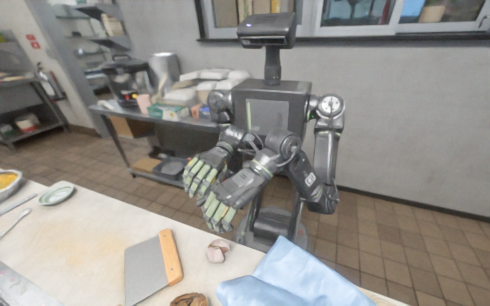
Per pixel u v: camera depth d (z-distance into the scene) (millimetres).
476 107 1239
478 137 1319
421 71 1243
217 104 765
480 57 1115
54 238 539
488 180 1435
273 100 673
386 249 1434
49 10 2268
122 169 2371
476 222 1609
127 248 496
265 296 339
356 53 1317
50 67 2633
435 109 1323
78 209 627
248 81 771
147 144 2888
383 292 1203
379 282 1251
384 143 1565
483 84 1171
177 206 1843
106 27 1781
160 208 1827
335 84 1466
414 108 1364
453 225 1590
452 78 1207
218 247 462
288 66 1519
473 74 1163
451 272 1290
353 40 1286
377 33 1238
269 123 726
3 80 2637
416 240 1488
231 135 599
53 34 2335
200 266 465
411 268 1317
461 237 1499
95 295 419
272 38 558
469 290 1199
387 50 1249
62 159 2599
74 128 3274
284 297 357
